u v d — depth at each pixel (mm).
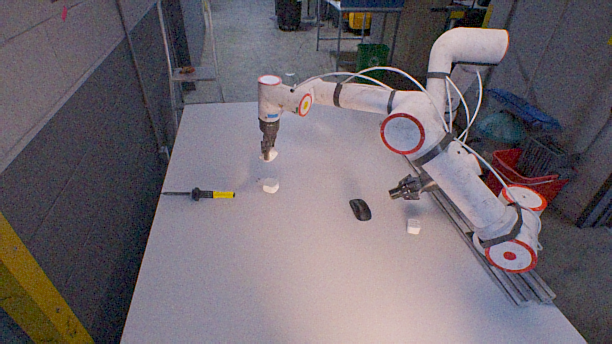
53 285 890
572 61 2331
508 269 871
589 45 2209
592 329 1763
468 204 852
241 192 1319
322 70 4922
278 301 937
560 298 1910
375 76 4372
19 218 791
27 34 890
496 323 908
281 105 1073
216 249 1080
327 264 1048
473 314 927
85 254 1081
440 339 866
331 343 847
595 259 2157
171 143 2514
